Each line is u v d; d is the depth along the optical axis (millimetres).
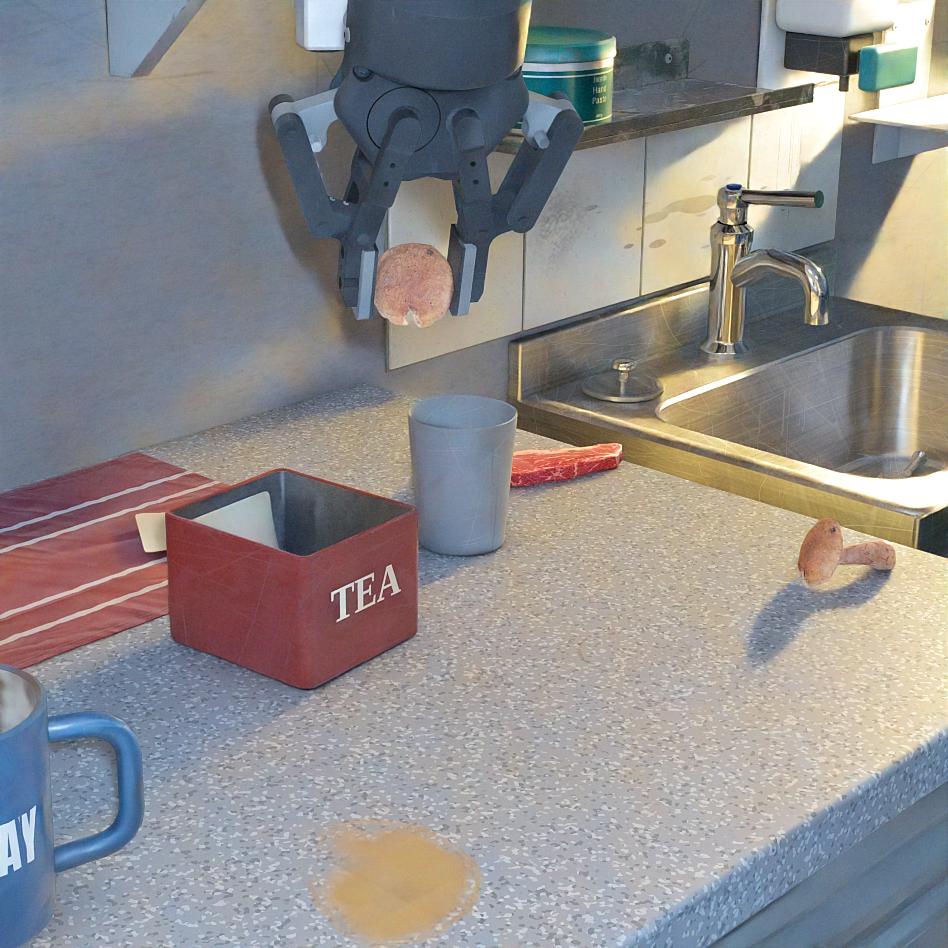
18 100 1170
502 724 933
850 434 1781
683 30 1633
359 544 968
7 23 1152
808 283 1612
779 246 1806
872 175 1911
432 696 960
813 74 1774
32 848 743
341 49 856
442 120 819
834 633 1034
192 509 1008
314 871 808
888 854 968
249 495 1041
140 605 1057
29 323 1215
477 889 796
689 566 1119
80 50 1194
